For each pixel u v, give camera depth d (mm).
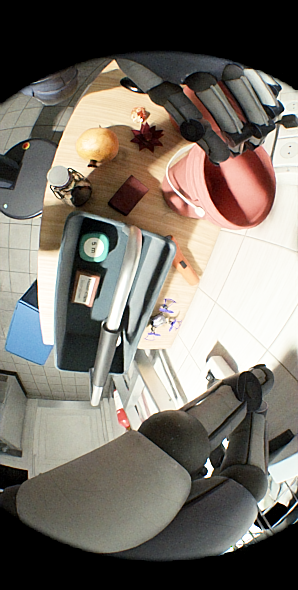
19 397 1407
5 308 1089
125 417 867
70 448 1430
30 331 979
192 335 516
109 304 439
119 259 382
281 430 196
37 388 1724
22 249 932
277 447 180
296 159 150
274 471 57
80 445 1524
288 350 231
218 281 430
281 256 258
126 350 417
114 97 156
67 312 407
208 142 64
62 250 208
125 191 267
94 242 310
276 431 204
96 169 258
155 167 291
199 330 486
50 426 1576
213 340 424
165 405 475
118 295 162
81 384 1919
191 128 59
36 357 1110
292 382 209
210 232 423
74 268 356
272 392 241
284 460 56
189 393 483
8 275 975
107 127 205
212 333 431
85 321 442
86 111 164
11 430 989
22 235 881
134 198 279
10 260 928
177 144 267
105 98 152
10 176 453
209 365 370
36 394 1783
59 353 342
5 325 1161
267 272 289
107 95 147
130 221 347
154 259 341
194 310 522
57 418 1728
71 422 1769
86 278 351
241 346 335
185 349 542
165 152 274
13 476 750
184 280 483
